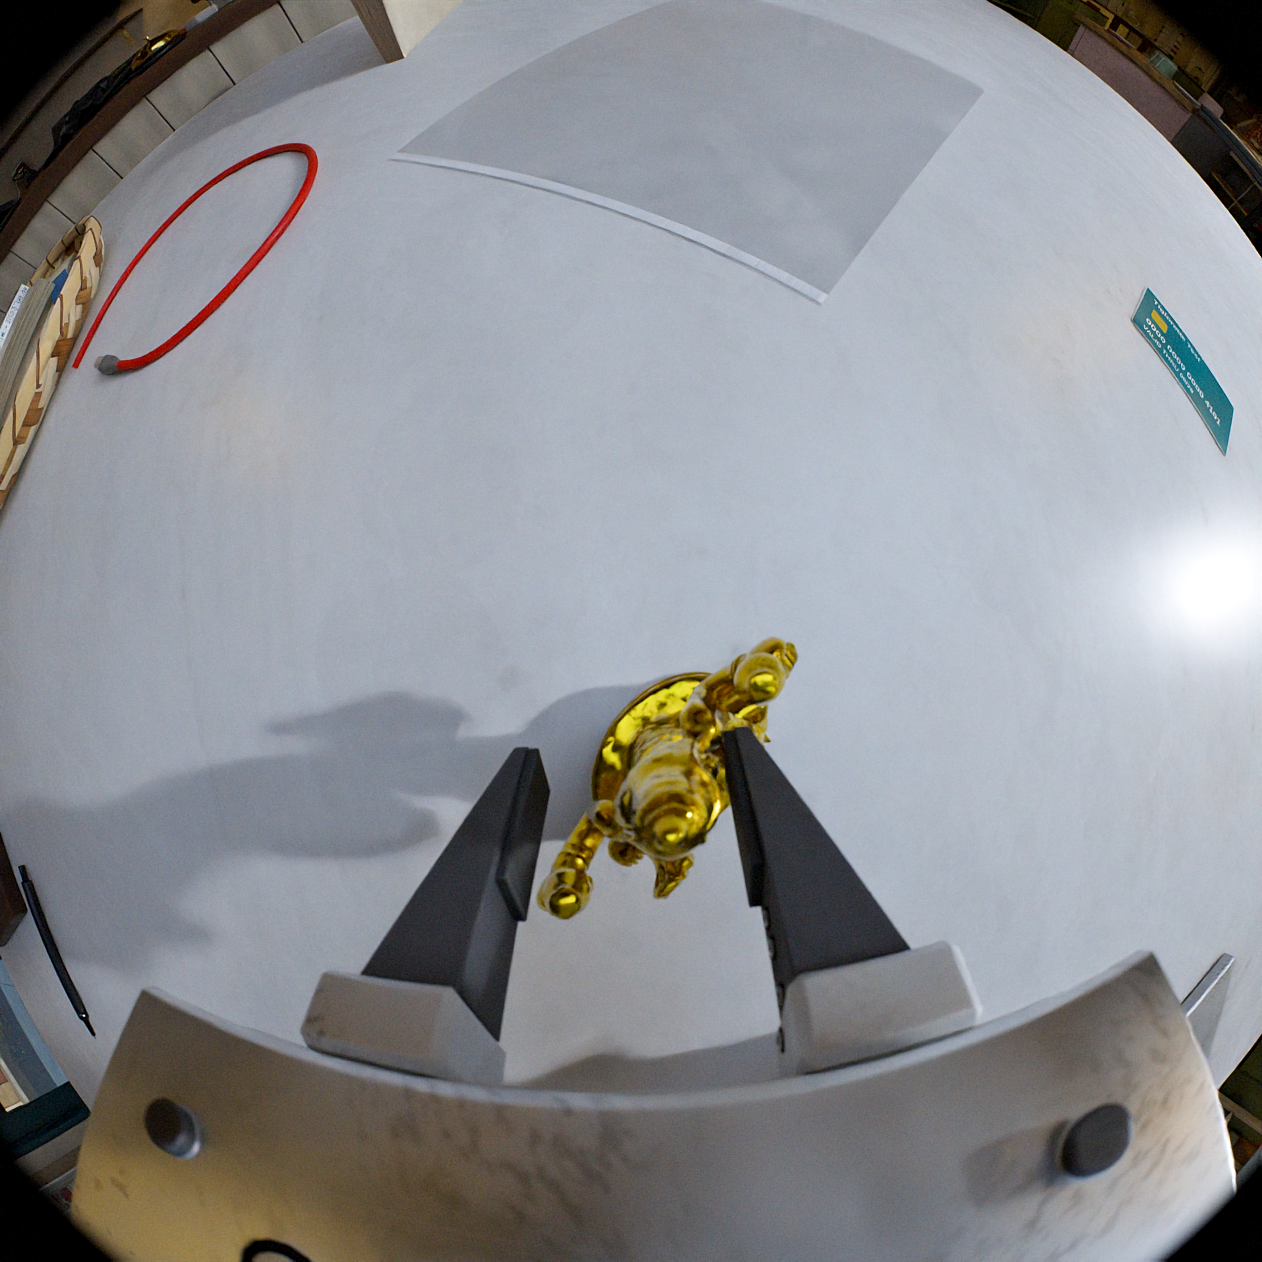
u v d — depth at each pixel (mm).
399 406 155
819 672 143
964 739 139
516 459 151
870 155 157
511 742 146
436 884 69
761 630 144
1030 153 155
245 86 207
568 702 146
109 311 179
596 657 146
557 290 156
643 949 139
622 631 146
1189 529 138
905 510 145
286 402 159
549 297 156
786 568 145
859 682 142
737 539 147
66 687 158
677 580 147
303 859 146
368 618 150
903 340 149
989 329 148
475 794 145
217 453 159
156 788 151
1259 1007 101
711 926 139
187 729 152
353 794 147
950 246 151
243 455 158
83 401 172
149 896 148
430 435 154
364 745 148
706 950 138
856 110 160
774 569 145
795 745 142
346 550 152
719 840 141
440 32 186
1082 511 142
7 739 161
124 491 162
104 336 176
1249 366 139
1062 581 140
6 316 127
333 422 156
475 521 151
